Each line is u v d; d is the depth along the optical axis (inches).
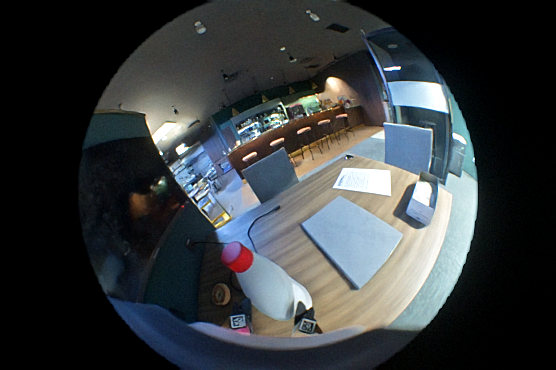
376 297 5.78
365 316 4.81
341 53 67.69
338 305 7.31
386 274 6.97
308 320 3.19
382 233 10.29
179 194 21.36
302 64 100.12
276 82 149.22
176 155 231.89
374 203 14.83
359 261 9.58
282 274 6.40
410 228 8.41
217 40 24.17
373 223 12.01
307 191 25.45
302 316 3.82
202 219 29.75
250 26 20.83
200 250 22.03
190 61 30.26
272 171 39.26
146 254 7.56
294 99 192.24
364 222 12.90
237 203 104.58
